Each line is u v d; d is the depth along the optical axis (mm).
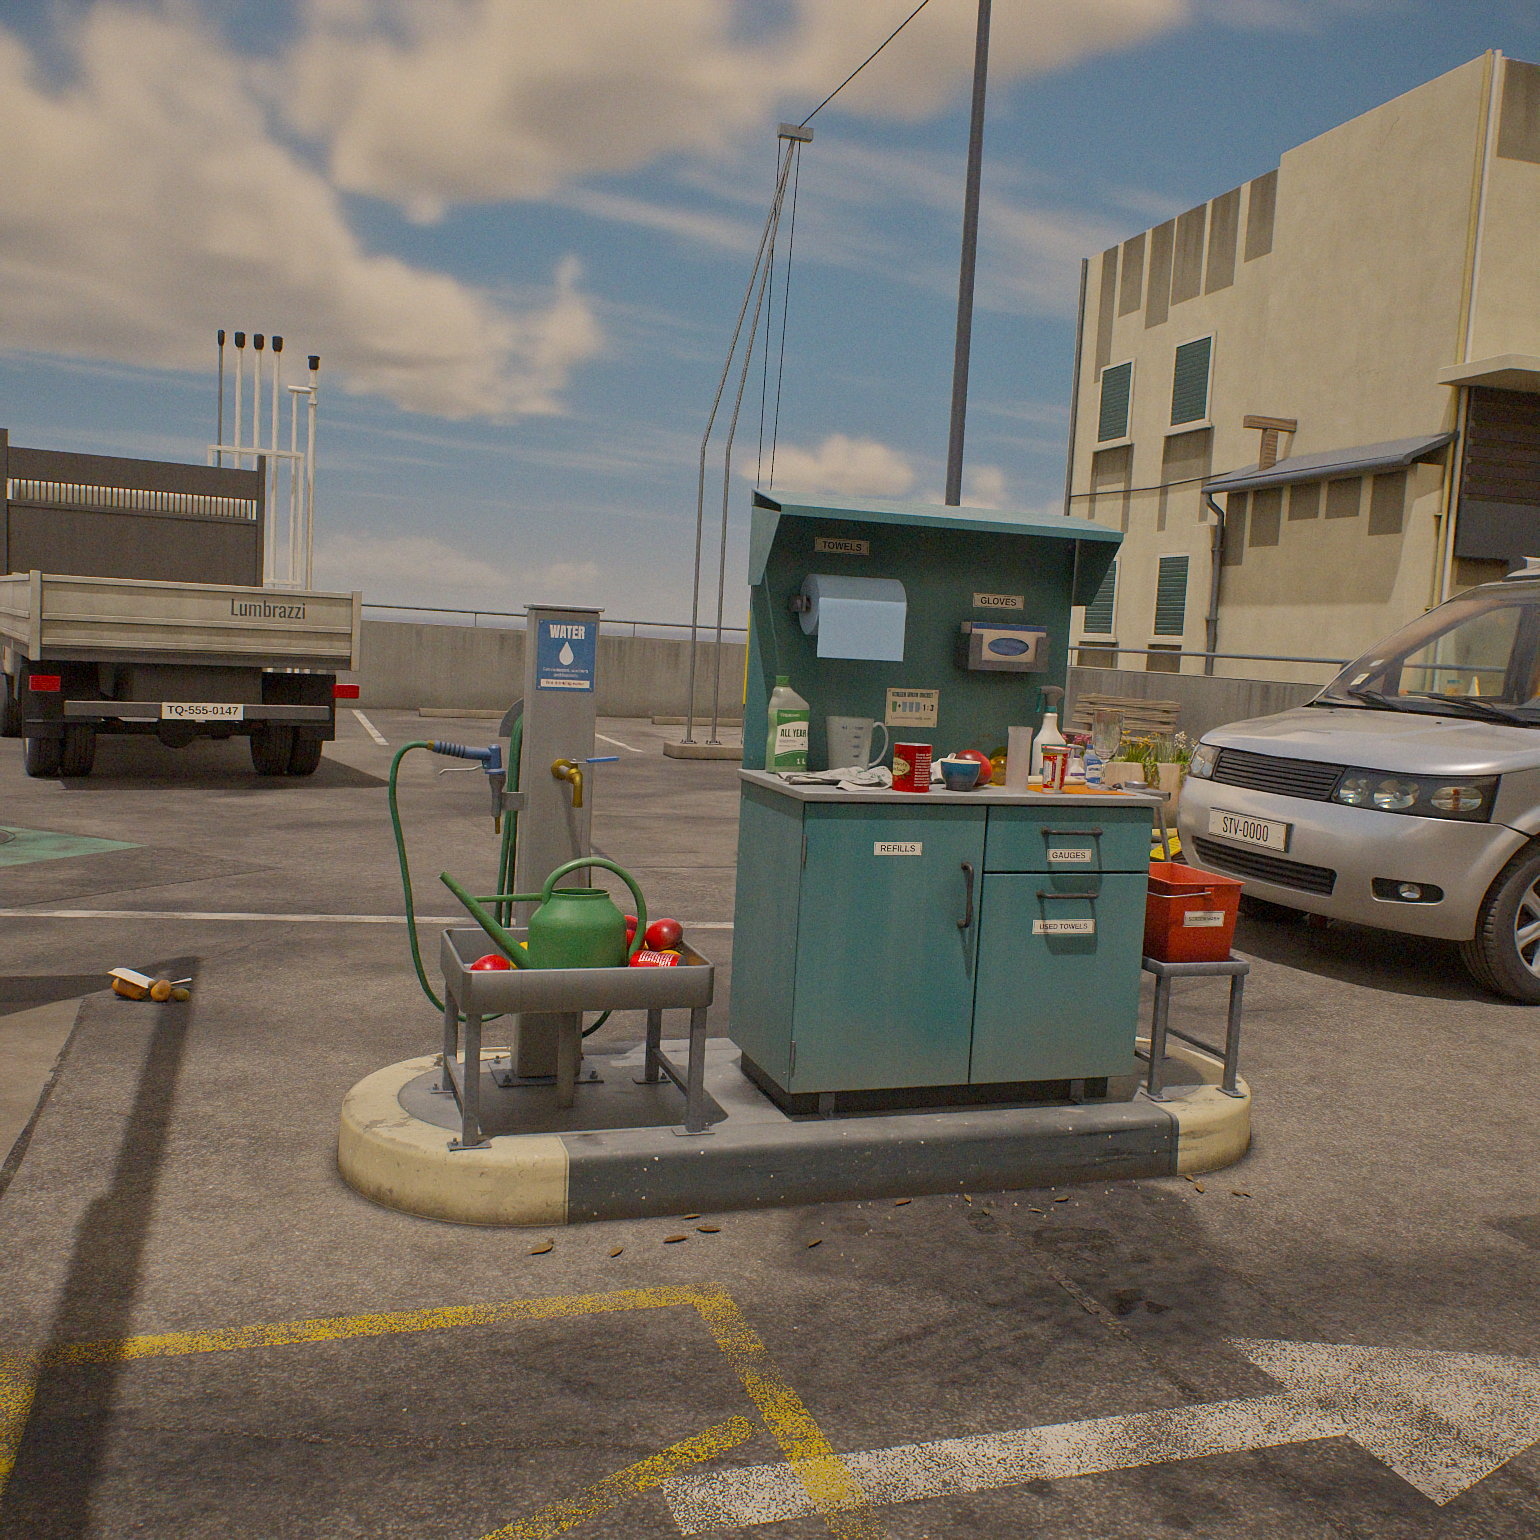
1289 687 12997
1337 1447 2415
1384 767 5793
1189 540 20033
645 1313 2759
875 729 3884
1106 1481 2283
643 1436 2339
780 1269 2982
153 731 10809
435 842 8358
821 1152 3331
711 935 6217
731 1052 3974
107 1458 2200
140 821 8545
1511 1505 2274
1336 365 16717
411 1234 3054
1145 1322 2829
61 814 8650
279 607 10196
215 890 6608
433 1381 2472
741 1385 2514
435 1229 3085
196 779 10726
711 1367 2570
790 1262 3018
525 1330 2667
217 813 9042
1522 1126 4193
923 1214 3309
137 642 9744
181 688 10069
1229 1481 2302
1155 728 14254
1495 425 15109
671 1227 3162
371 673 19566
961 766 3491
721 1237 3124
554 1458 2264
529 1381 2489
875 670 3866
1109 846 3602
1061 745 3943
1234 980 3832
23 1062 4030
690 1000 3260
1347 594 15887
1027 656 3920
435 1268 2901
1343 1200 3537
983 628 3870
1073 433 23294
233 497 13025
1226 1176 3658
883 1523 2143
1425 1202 3554
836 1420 2418
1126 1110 3657
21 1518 2046
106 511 12527
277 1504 2110
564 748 3574
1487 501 14977
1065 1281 2992
